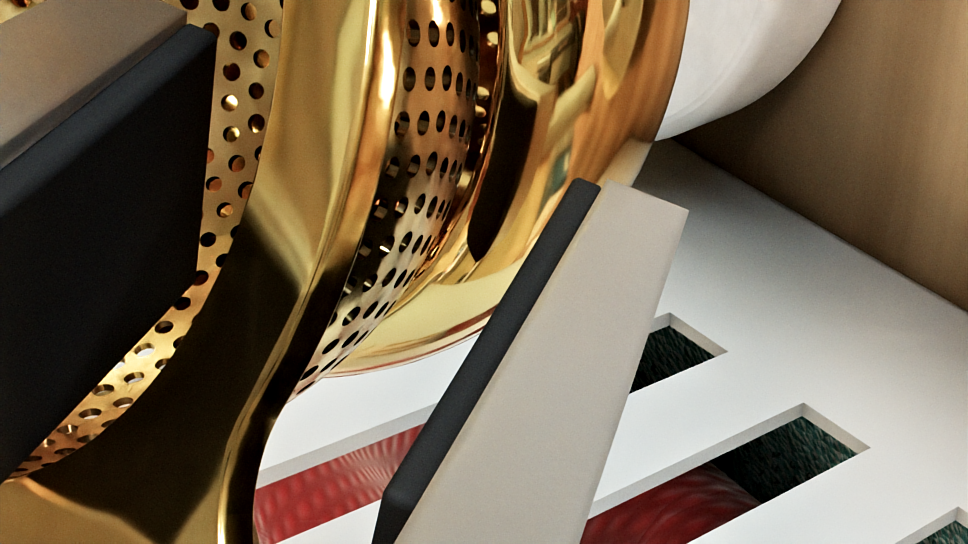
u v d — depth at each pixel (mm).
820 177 318
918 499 246
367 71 75
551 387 78
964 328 290
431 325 110
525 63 96
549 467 74
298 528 432
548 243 90
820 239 313
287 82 78
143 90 88
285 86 78
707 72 287
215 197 122
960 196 291
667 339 347
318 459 240
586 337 82
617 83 101
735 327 282
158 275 100
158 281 100
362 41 75
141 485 84
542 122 99
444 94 90
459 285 107
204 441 81
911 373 276
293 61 77
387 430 248
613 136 104
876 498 245
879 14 287
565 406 77
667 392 262
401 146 87
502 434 74
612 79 101
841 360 277
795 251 307
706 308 286
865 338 284
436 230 98
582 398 78
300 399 249
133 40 90
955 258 298
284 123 78
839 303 293
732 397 263
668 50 106
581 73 98
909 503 245
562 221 92
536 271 87
